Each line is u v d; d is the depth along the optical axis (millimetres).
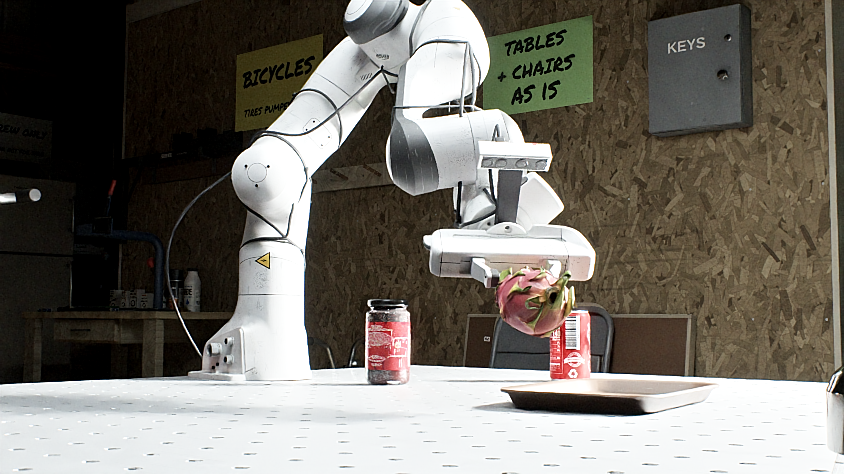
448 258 1199
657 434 898
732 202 3067
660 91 3146
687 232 3154
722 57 3023
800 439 867
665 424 987
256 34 4551
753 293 3007
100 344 6317
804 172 2934
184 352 4729
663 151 3226
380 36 1606
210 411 1102
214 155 4685
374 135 4041
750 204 3031
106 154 7074
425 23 1533
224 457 731
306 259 4244
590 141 3401
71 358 6153
